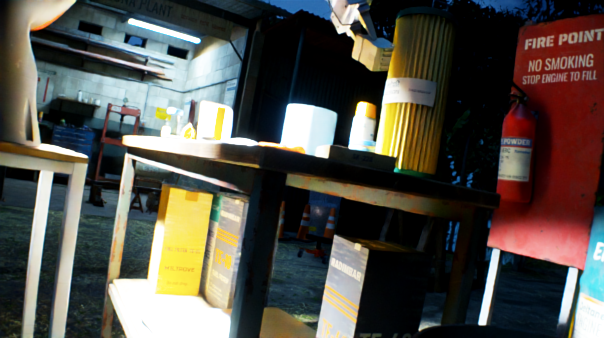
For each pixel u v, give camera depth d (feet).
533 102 6.695
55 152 3.002
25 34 3.077
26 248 9.262
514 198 6.258
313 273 12.462
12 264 7.949
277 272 11.814
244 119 18.976
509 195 6.292
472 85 22.411
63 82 23.379
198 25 17.468
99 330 5.974
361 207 28.867
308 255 15.220
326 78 23.077
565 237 5.953
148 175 25.225
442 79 3.165
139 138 4.712
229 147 2.468
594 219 5.214
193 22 17.348
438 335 2.198
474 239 3.142
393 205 3.863
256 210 2.215
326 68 22.823
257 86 21.036
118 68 24.914
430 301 11.303
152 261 5.675
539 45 6.718
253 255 2.201
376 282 3.035
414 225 24.167
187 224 5.458
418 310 3.189
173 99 26.812
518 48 7.047
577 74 6.127
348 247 3.263
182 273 5.462
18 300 6.324
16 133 3.055
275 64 21.456
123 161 25.510
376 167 2.685
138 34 25.339
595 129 5.804
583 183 5.850
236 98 18.701
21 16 2.999
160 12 16.615
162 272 5.340
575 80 6.143
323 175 2.310
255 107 21.023
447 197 2.845
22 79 3.121
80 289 7.476
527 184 6.249
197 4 17.446
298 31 17.280
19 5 2.962
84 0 23.054
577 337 4.974
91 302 6.979
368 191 4.173
